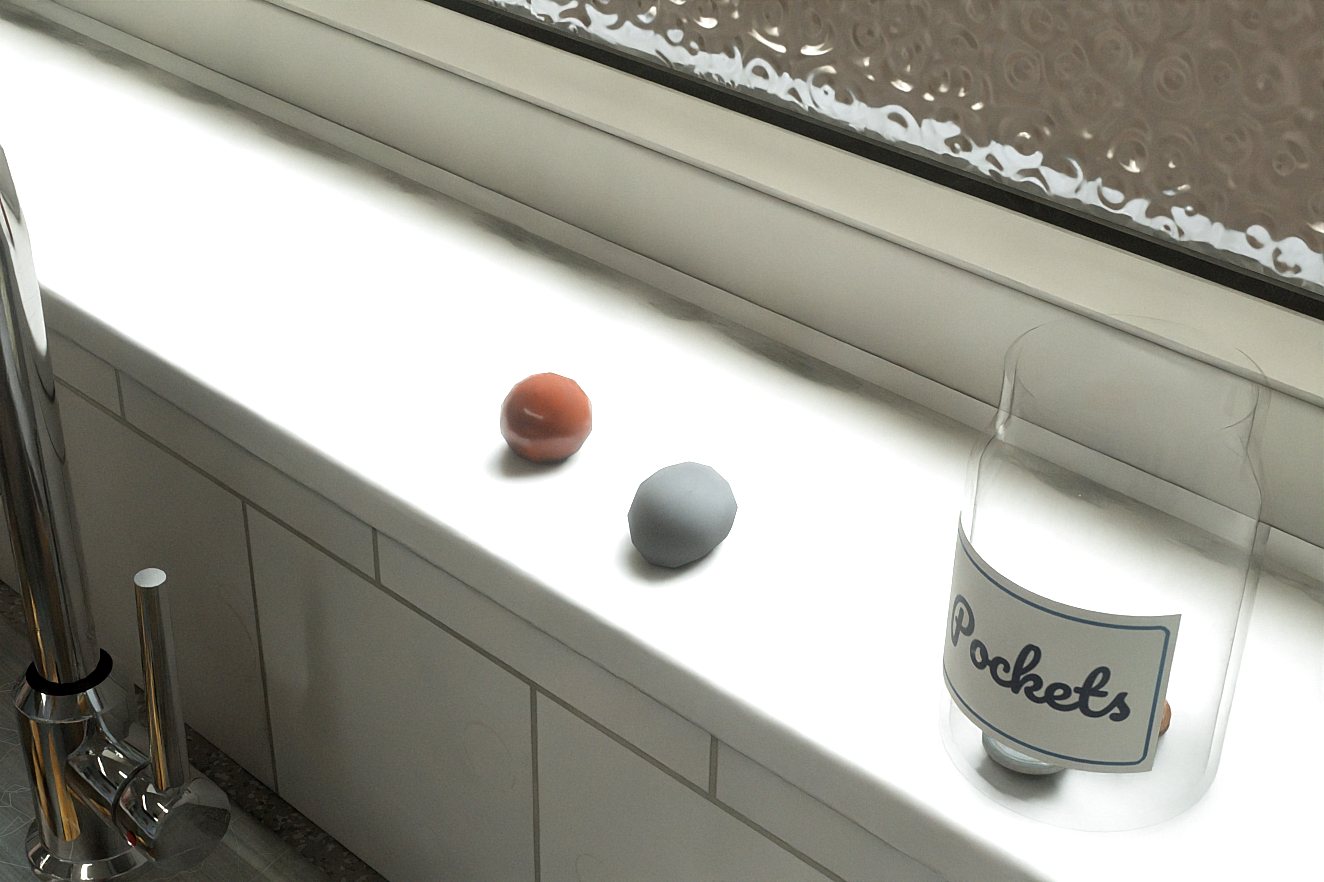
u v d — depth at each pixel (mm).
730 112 691
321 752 711
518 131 751
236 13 856
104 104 866
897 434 630
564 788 603
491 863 653
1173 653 437
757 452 618
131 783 659
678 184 699
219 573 715
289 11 830
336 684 683
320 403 640
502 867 649
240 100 870
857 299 658
